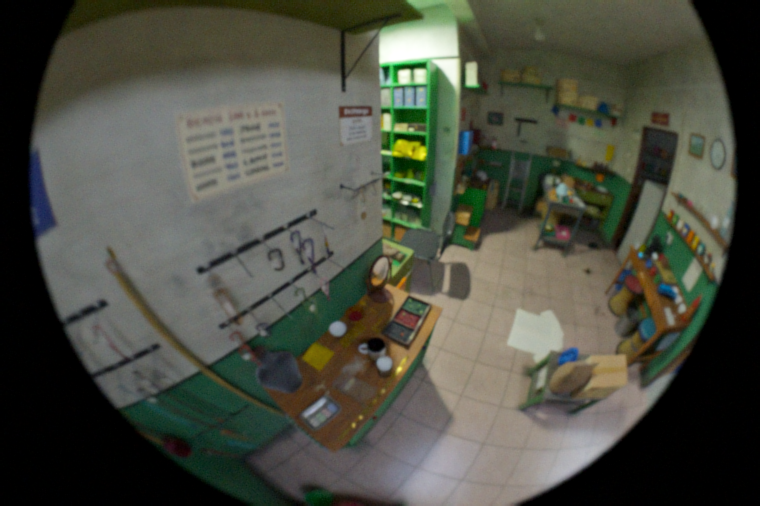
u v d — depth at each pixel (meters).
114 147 0.169
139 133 0.219
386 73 2.439
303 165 0.624
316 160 0.665
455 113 2.124
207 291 0.377
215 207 0.403
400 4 0.431
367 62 0.775
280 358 0.516
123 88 0.161
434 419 0.742
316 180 0.680
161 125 0.262
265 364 0.444
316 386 0.546
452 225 1.846
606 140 2.211
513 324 1.427
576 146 2.619
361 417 0.428
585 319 1.139
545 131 2.917
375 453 0.498
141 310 0.177
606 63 1.807
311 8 0.419
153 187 0.263
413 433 0.649
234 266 0.454
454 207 2.739
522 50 2.711
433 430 0.654
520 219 3.238
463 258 2.471
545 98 2.753
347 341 0.762
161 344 0.212
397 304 1.015
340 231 0.829
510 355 1.129
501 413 0.653
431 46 1.989
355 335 0.797
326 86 0.635
